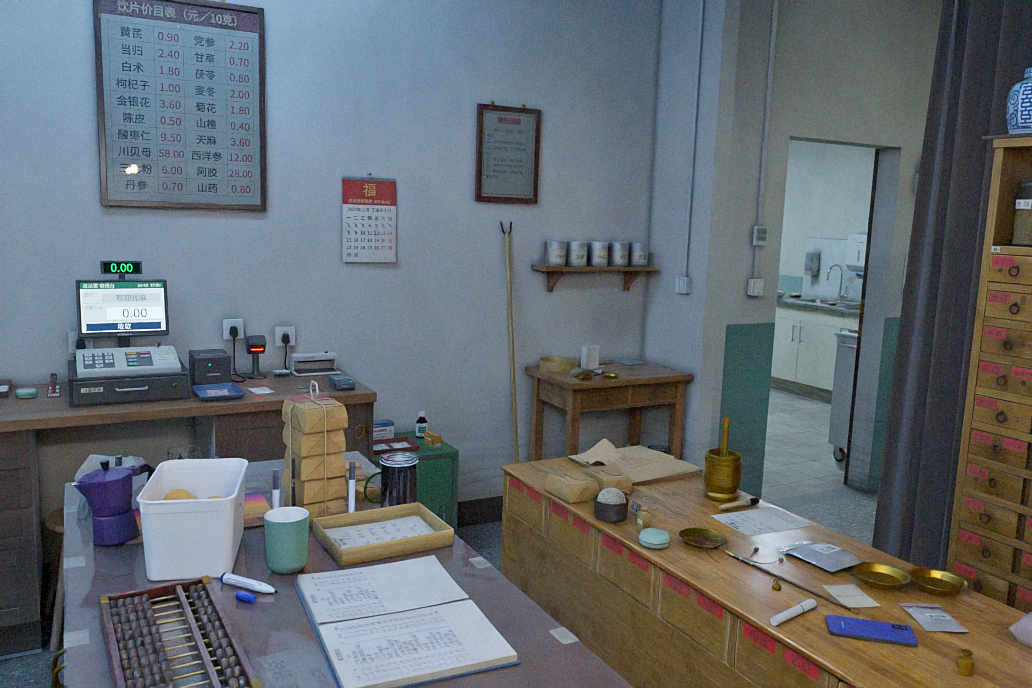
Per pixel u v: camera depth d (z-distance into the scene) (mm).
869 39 4572
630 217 4594
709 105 4194
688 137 4344
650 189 4630
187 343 3586
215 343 3641
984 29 3227
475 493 4380
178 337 3565
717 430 4459
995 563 2525
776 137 4354
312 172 3733
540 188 4298
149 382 3081
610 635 2081
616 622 2055
